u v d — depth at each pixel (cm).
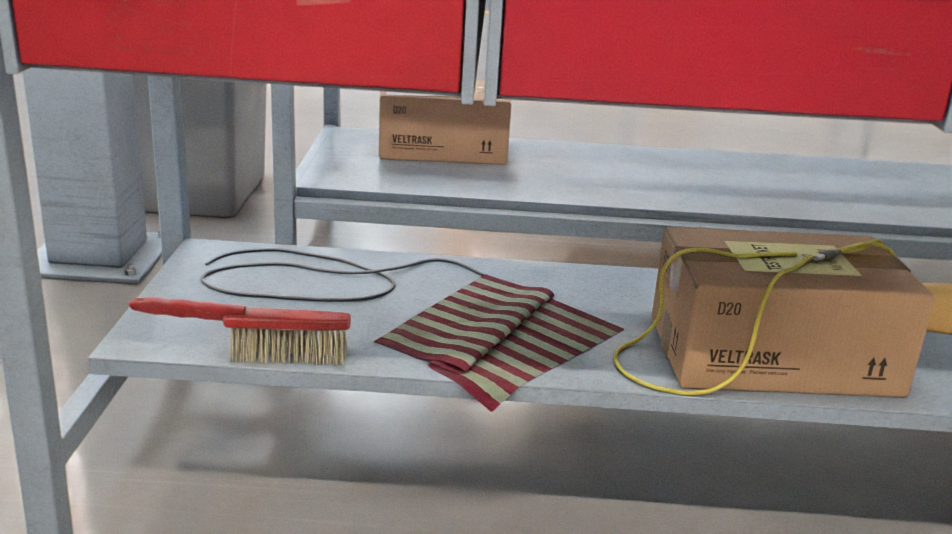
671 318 133.4
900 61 91.8
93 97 194.4
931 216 210.8
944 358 139.9
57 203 203.7
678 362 128.7
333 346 130.0
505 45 92.5
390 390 127.2
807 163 242.3
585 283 156.7
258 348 129.9
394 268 156.1
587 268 162.3
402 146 226.0
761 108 94.0
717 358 126.1
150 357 127.7
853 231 205.8
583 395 126.5
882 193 223.5
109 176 200.9
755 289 122.2
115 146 200.8
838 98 93.4
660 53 92.3
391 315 142.5
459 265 160.5
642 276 160.5
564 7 90.9
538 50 92.6
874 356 126.3
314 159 223.9
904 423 126.4
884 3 89.8
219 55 93.9
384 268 155.3
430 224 205.2
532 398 126.9
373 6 91.5
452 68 93.5
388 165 222.9
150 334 133.4
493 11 91.1
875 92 93.0
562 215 205.0
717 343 125.2
